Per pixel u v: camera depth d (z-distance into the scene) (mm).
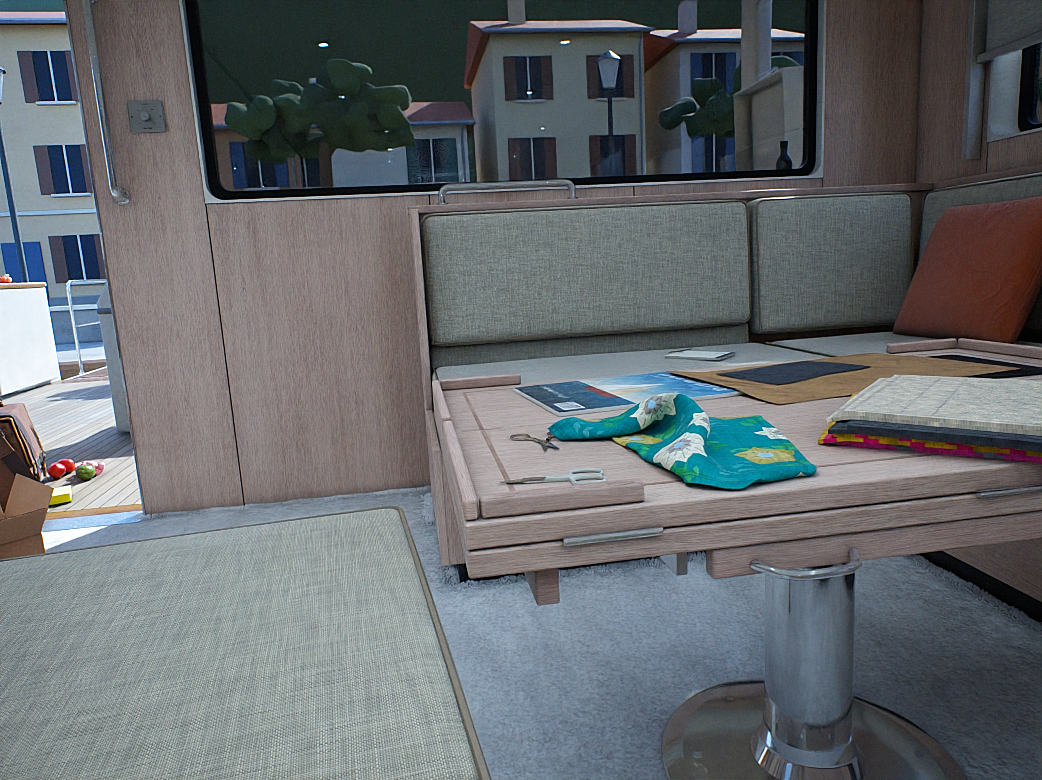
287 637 472
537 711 1131
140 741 376
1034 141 1966
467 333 2013
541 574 565
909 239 2199
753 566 571
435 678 419
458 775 339
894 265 2194
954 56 2218
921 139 2383
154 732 383
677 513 554
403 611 501
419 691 406
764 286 2140
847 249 2163
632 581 1568
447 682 418
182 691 418
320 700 402
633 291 2073
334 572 576
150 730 385
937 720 1057
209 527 2074
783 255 2137
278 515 2144
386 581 552
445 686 413
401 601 516
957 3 2190
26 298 5234
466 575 1606
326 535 659
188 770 352
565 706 1140
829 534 578
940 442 627
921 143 2384
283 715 390
